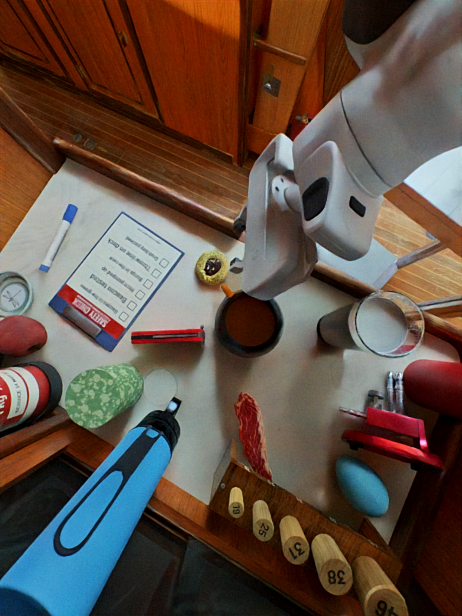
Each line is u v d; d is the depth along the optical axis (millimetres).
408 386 354
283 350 384
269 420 369
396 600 237
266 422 368
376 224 1345
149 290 403
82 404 304
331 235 168
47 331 404
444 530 303
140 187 412
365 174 165
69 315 396
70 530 182
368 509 296
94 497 208
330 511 347
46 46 1292
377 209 192
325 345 382
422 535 310
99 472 235
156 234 419
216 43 874
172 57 1007
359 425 362
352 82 157
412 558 307
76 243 427
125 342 396
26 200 430
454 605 262
